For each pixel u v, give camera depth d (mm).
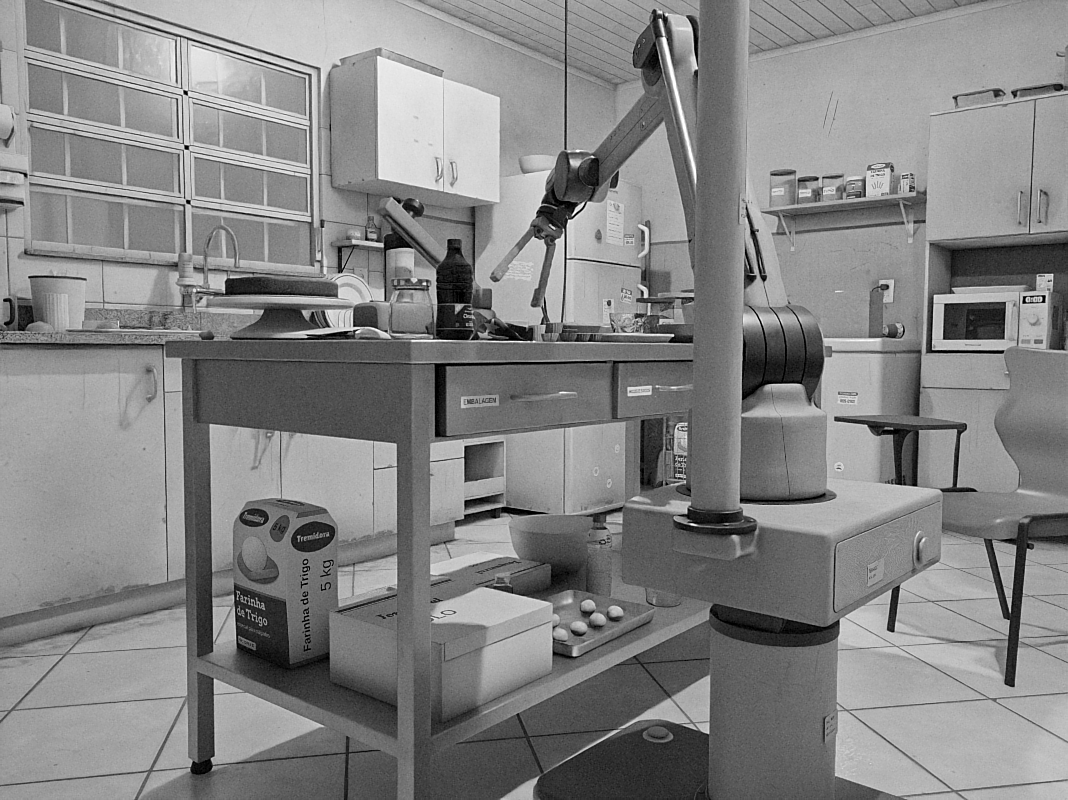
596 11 4342
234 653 1755
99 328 2663
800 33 4638
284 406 1534
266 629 1701
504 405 1481
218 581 3011
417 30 4234
